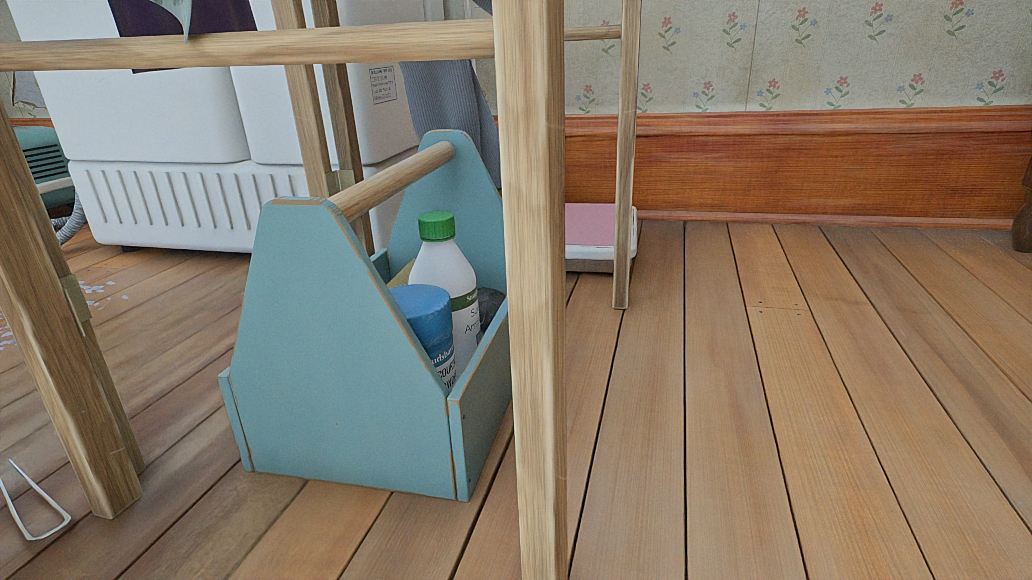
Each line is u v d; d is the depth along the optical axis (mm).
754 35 1047
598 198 1223
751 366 664
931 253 955
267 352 471
